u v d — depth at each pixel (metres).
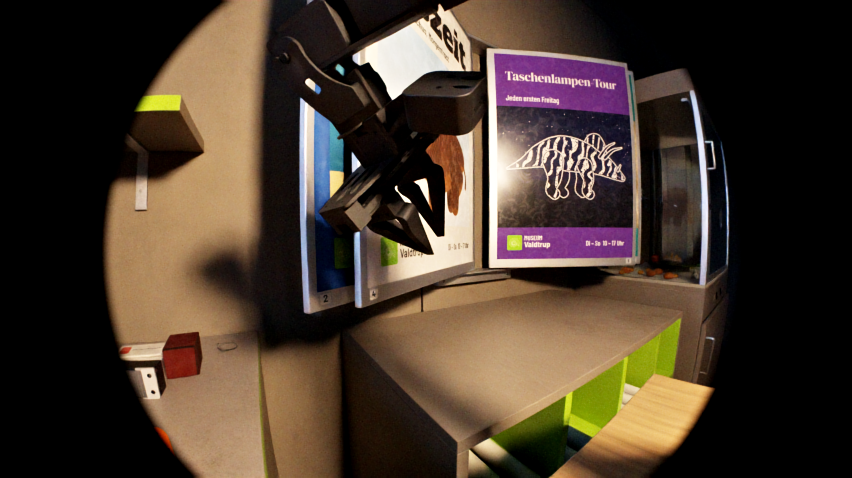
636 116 0.948
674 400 0.295
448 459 0.322
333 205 0.213
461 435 0.316
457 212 0.754
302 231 0.389
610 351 0.530
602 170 0.914
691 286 0.884
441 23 0.649
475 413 0.359
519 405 0.372
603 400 0.568
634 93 0.943
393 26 0.166
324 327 0.710
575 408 0.627
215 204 0.573
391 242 0.488
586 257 0.931
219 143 0.568
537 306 0.906
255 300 0.624
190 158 0.540
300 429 0.684
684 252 2.349
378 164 0.233
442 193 0.290
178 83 0.509
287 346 0.664
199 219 0.558
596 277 1.206
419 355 0.546
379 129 0.210
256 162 0.611
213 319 0.579
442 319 0.780
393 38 0.475
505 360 0.517
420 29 0.559
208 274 0.571
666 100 0.937
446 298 0.907
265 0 0.581
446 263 0.697
